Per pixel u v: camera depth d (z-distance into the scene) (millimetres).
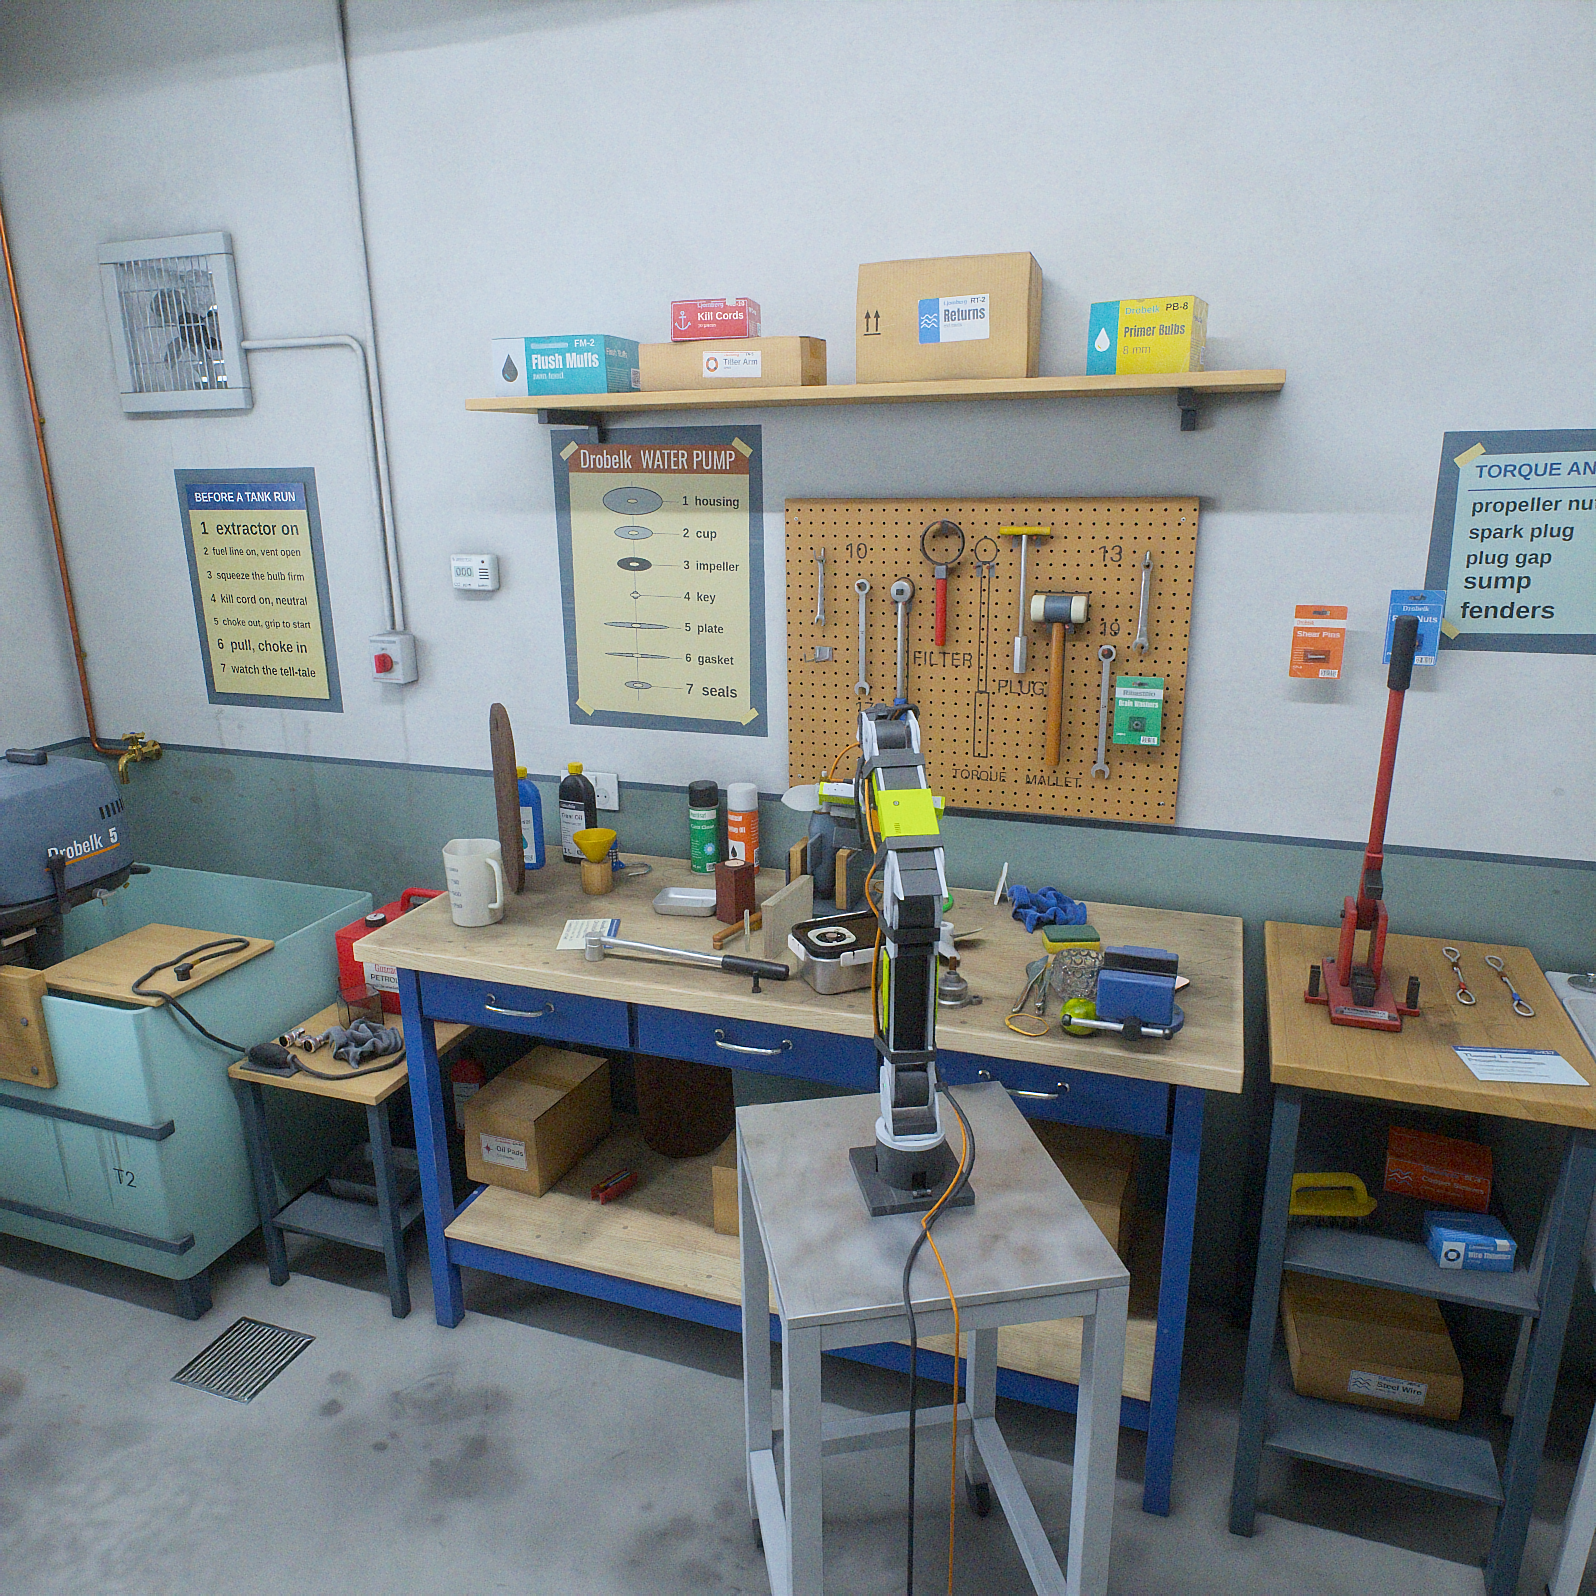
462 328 2595
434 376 2649
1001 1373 2125
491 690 2815
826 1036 2050
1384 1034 1866
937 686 2423
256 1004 2638
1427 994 2001
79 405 3007
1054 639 2278
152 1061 2389
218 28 2603
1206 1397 2341
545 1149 2587
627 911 2425
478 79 2437
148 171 2758
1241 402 2122
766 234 2324
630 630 2649
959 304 2014
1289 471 2126
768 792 2641
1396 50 1915
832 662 2486
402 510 2768
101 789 2585
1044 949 2207
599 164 2399
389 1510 2116
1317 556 2146
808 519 2423
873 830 1577
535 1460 2217
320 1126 2865
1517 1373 2244
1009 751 2408
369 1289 2684
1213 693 2268
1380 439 2065
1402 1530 2046
